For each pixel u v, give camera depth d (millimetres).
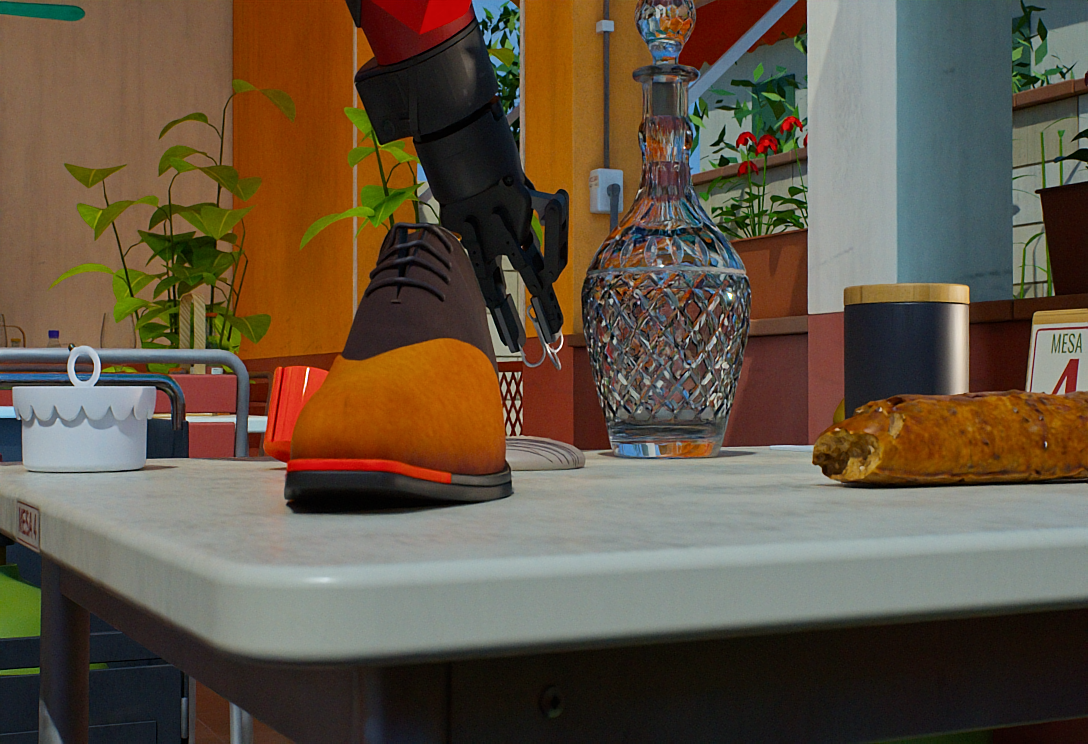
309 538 561
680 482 900
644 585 514
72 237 7689
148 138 7842
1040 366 1117
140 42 7829
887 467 831
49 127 7649
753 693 612
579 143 4411
